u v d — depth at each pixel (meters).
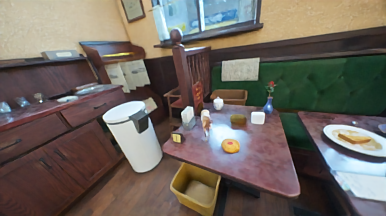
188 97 0.895
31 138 0.742
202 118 0.625
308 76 0.972
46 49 1.060
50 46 1.080
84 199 1.050
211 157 0.525
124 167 1.302
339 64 0.864
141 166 1.158
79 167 0.971
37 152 0.767
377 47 0.821
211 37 1.204
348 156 0.445
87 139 1.004
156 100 2.054
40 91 1.030
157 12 1.406
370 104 0.865
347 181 0.370
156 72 1.810
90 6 1.313
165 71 1.726
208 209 0.732
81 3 1.244
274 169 0.439
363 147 0.462
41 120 0.772
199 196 0.940
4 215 0.676
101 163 1.118
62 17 1.131
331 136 0.515
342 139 0.507
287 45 1.008
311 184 0.915
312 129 0.592
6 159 0.670
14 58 0.922
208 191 0.963
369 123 0.576
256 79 1.131
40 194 0.794
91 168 1.048
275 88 1.089
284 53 1.051
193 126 0.754
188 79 0.870
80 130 0.956
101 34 1.429
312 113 0.706
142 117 0.929
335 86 0.911
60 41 1.132
